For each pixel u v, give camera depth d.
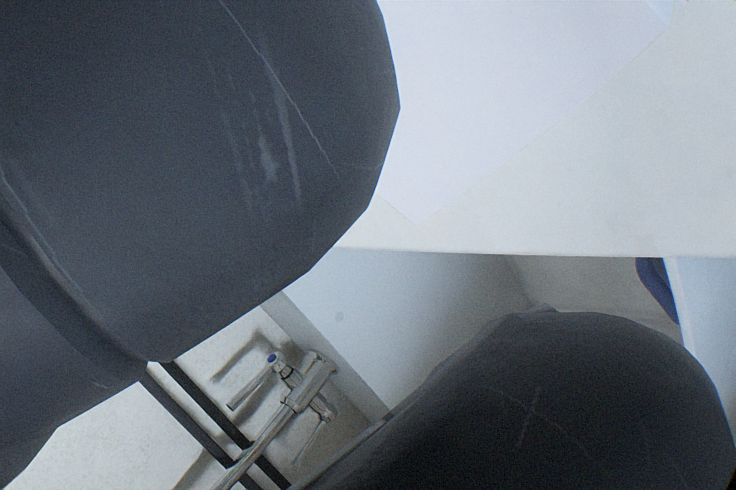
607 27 0.060
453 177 0.115
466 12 0.082
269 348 0.847
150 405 0.798
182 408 0.809
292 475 0.853
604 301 0.650
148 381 0.759
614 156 0.106
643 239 0.111
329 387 0.873
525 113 0.086
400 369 0.740
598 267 0.623
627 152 0.101
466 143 0.105
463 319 0.766
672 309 0.444
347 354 0.718
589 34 0.064
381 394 0.733
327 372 0.761
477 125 0.099
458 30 0.086
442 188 0.121
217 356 0.825
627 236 0.116
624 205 0.111
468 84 0.093
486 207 0.162
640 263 0.469
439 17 0.087
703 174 0.083
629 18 0.056
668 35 0.073
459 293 0.763
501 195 0.152
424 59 0.098
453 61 0.092
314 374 0.759
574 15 0.064
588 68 0.068
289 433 0.853
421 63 0.099
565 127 0.114
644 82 0.086
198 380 0.817
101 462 0.777
